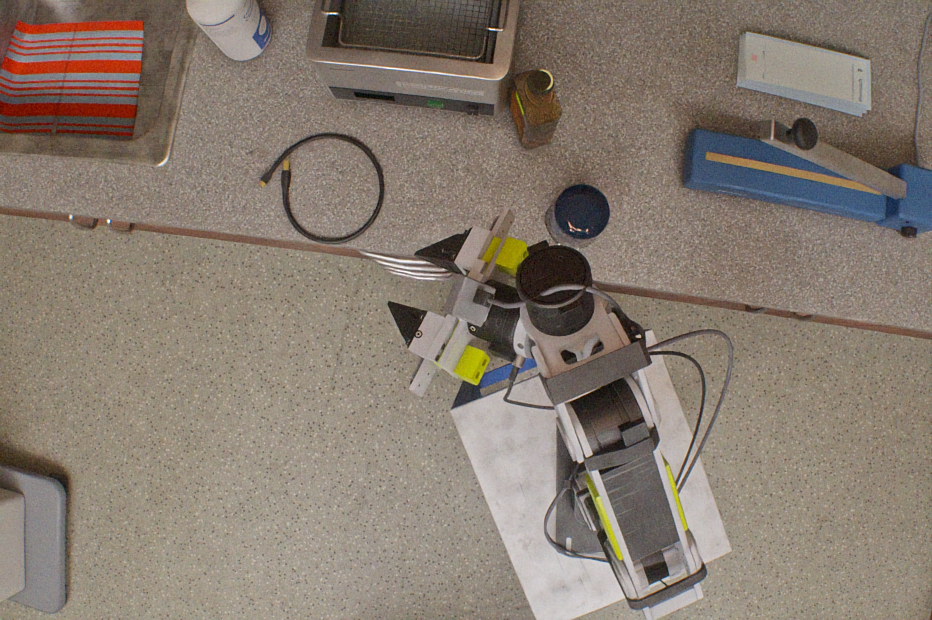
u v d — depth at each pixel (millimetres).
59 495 1969
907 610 2087
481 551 2093
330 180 1208
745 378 2109
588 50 1215
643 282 1204
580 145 1211
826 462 2101
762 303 1204
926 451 2102
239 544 2092
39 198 1207
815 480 2100
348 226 1206
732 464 2101
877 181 1065
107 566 2088
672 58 1215
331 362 2108
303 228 1206
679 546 762
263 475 2099
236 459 2100
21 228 2119
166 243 2117
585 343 685
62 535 1981
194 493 2096
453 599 2089
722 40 1217
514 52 1215
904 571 2091
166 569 2089
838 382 2108
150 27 1389
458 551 2093
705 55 1216
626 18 1217
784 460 2102
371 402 2105
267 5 1217
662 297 1893
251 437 2102
